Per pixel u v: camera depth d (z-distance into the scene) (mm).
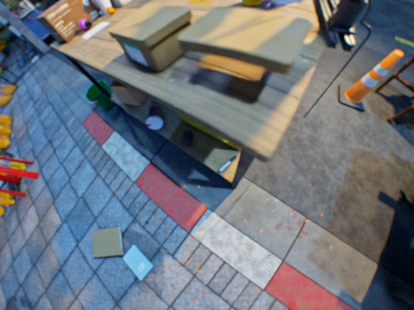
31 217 1133
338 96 1040
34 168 1371
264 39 174
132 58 353
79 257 918
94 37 527
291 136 996
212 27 205
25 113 1951
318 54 265
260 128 222
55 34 588
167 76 306
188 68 305
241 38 181
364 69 1103
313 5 352
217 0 448
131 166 1128
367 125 910
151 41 244
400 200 686
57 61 2497
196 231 877
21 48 4630
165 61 304
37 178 1307
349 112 977
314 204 805
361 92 890
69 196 1138
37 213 1138
